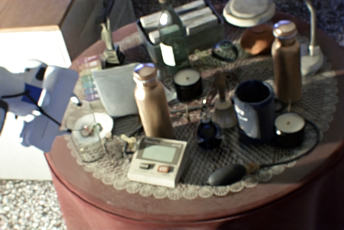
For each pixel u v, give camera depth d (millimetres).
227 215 1451
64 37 2143
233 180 1474
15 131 2495
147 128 1606
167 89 1800
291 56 1571
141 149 1576
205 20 1889
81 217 1736
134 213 1499
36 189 2648
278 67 1607
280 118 1574
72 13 2211
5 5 2262
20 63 2235
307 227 1588
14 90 1297
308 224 1587
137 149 1579
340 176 1565
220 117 1640
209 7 1975
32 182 2683
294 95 1659
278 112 1636
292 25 1543
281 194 1467
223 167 1484
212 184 1479
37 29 2114
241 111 1524
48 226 2485
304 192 1486
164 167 1526
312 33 1735
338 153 1533
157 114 1564
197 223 1456
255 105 1494
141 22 1977
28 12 2192
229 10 1639
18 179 2710
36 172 2654
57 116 1422
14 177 2706
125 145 1644
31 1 2248
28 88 1315
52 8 2182
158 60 1886
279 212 1474
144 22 1925
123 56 1927
